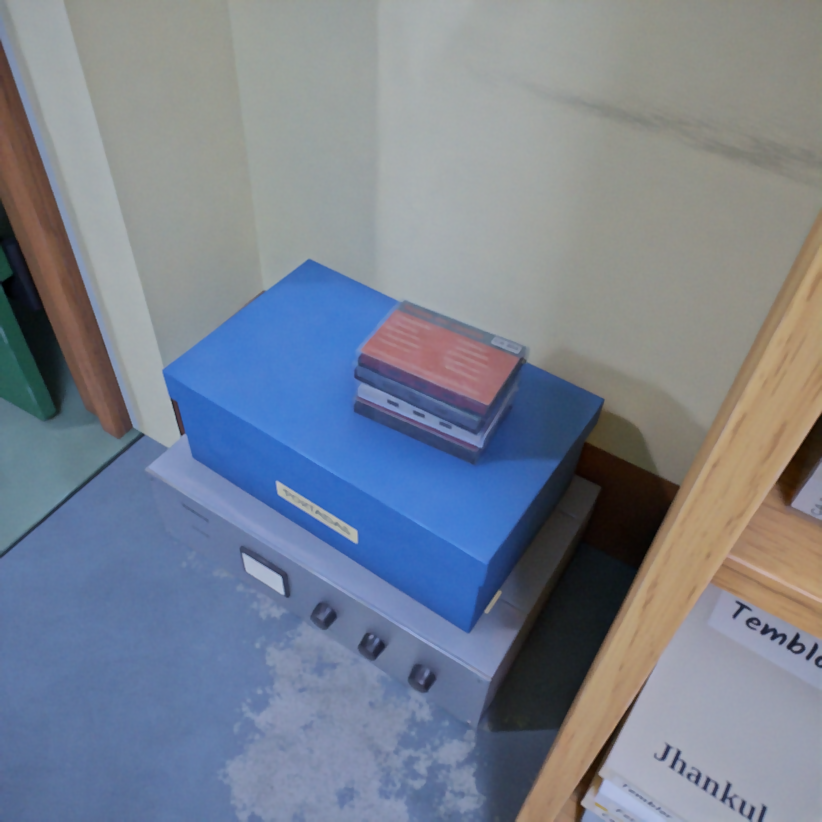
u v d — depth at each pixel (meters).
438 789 0.633
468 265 0.653
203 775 0.634
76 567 0.758
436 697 0.662
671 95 0.475
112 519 0.796
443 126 0.580
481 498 0.555
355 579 0.637
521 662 0.709
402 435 0.592
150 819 0.610
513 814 0.623
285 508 0.663
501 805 0.627
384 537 0.590
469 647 0.601
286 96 0.646
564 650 0.719
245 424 0.601
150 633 0.715
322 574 0.640
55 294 0.723
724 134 0.472
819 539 0.250
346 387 0.624
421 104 0.578
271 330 0.666
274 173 0.713
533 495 0.558
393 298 0.701
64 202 0.655
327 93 0.621
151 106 0.597
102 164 0.589
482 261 0.641
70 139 0.592
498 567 0.584
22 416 0.885
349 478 0.562
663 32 0.455
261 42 0.625
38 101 0.584
